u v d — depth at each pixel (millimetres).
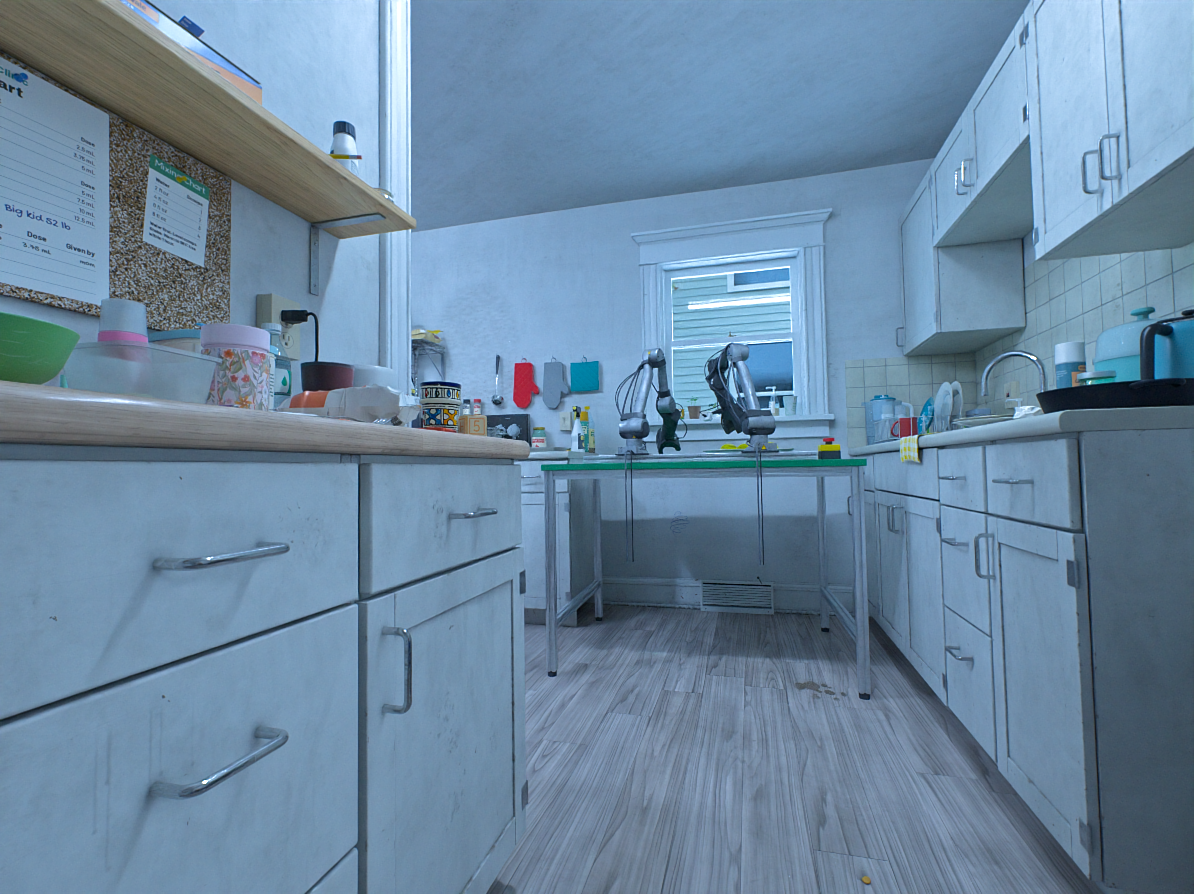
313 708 595
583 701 2006
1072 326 2088
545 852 1217
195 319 939
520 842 1251
